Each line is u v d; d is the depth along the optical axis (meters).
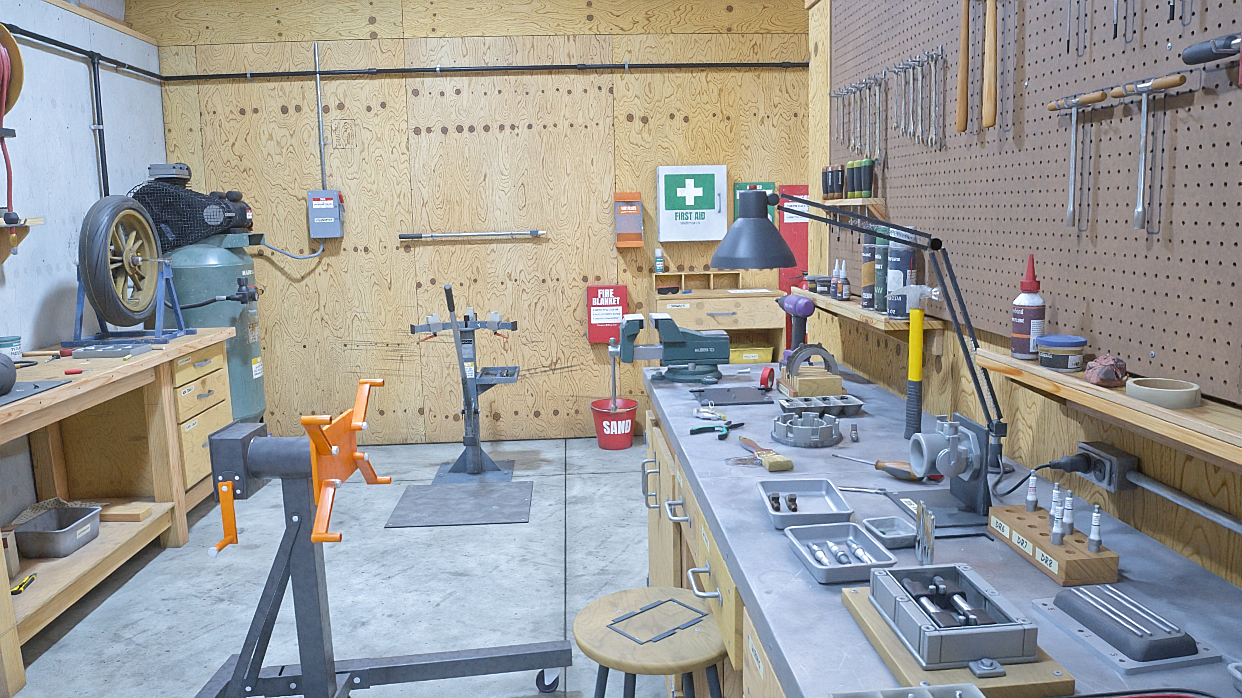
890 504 1.460
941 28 1.897
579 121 5.153
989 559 1.217
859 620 1.030
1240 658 0.917
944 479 1.584
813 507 1.445
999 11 1.636
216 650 2.822
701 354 2.568
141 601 3.196
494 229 5.220
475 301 5.280
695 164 5.234
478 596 3.216
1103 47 1.316
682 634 1.611
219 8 4.925
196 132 5.024
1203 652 0.920
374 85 5.049
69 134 4.006
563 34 5.070
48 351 3.518
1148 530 1.287
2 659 2.490
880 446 1.816
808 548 1.256
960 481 1.443
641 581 3.319
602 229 5.260
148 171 4.806
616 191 5.230
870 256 2.189
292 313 5.223
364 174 5.124
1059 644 0.971
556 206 5.222
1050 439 1.563
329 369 5.289
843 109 2.602
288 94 5.026
